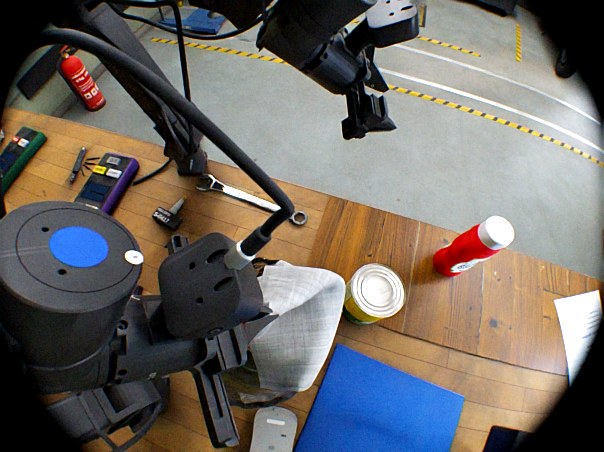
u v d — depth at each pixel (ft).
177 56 7.161
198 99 6.385
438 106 6.490
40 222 0.341
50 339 0.303
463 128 6.194
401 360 1.412
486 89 6.904
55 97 5.805
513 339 1.445
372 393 1.332
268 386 1.092
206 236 0.491
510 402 1.302
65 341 0.318
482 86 6.951
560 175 5.711
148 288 1.547
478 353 1.416
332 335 1.113
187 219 1.747
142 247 1.656
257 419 1.224
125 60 0.271
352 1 0.661
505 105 6.659
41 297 0.276
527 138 6.167
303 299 0.981
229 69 6.898
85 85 5.603
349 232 1.722
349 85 1.004
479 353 1.416
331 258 1.645
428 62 7.295
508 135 6.172
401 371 1.379
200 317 0.436
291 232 1.723
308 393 1.338
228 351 0.633
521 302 1.540
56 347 0.316
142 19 0.985
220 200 1.813
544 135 6.253
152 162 1.939
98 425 0.807
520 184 5.543
